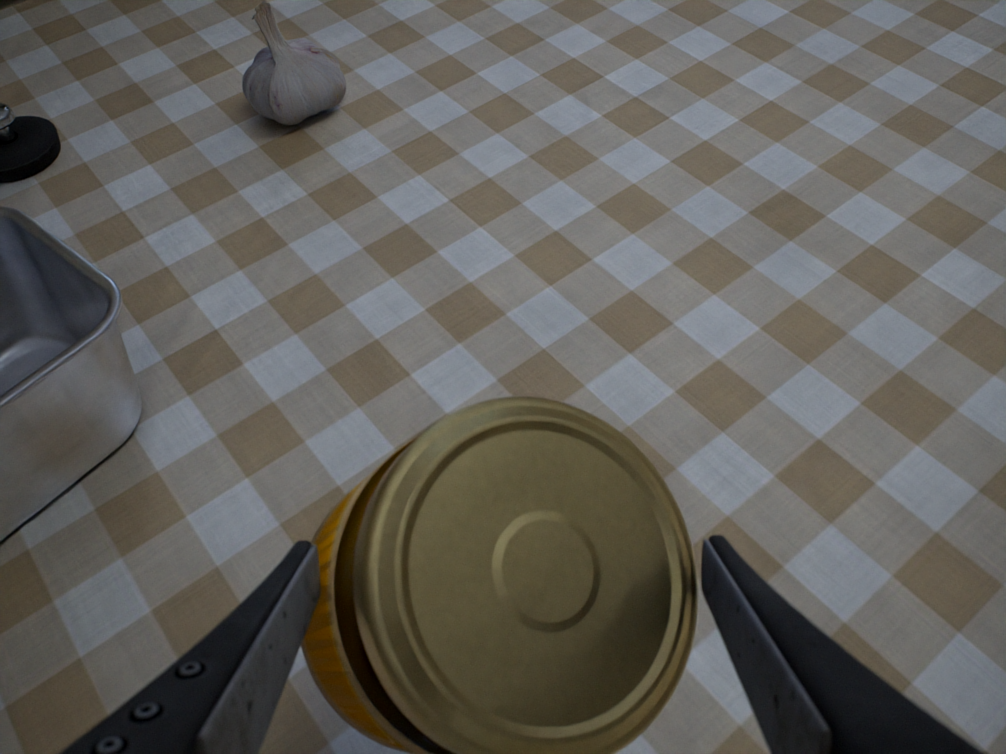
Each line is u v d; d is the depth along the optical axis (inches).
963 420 15.20
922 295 17.07
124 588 13.91
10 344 17.08
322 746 12.26
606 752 6.03
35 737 12.52
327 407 15.99
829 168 19.57
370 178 20.07
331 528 7.30
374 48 23.51
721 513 14.28
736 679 12.59
